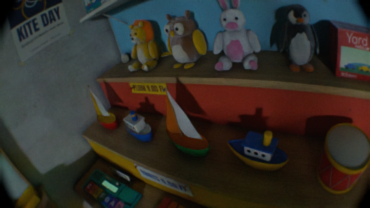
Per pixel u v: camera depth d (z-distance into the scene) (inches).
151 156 25.27
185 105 28.51
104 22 37.87
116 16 36.53
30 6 20.49
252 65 20.93
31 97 25.06
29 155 24.45
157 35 34.69
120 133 31.73
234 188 17.97
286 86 18.02
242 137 23.85
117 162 32.66
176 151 24.96
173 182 23.72
